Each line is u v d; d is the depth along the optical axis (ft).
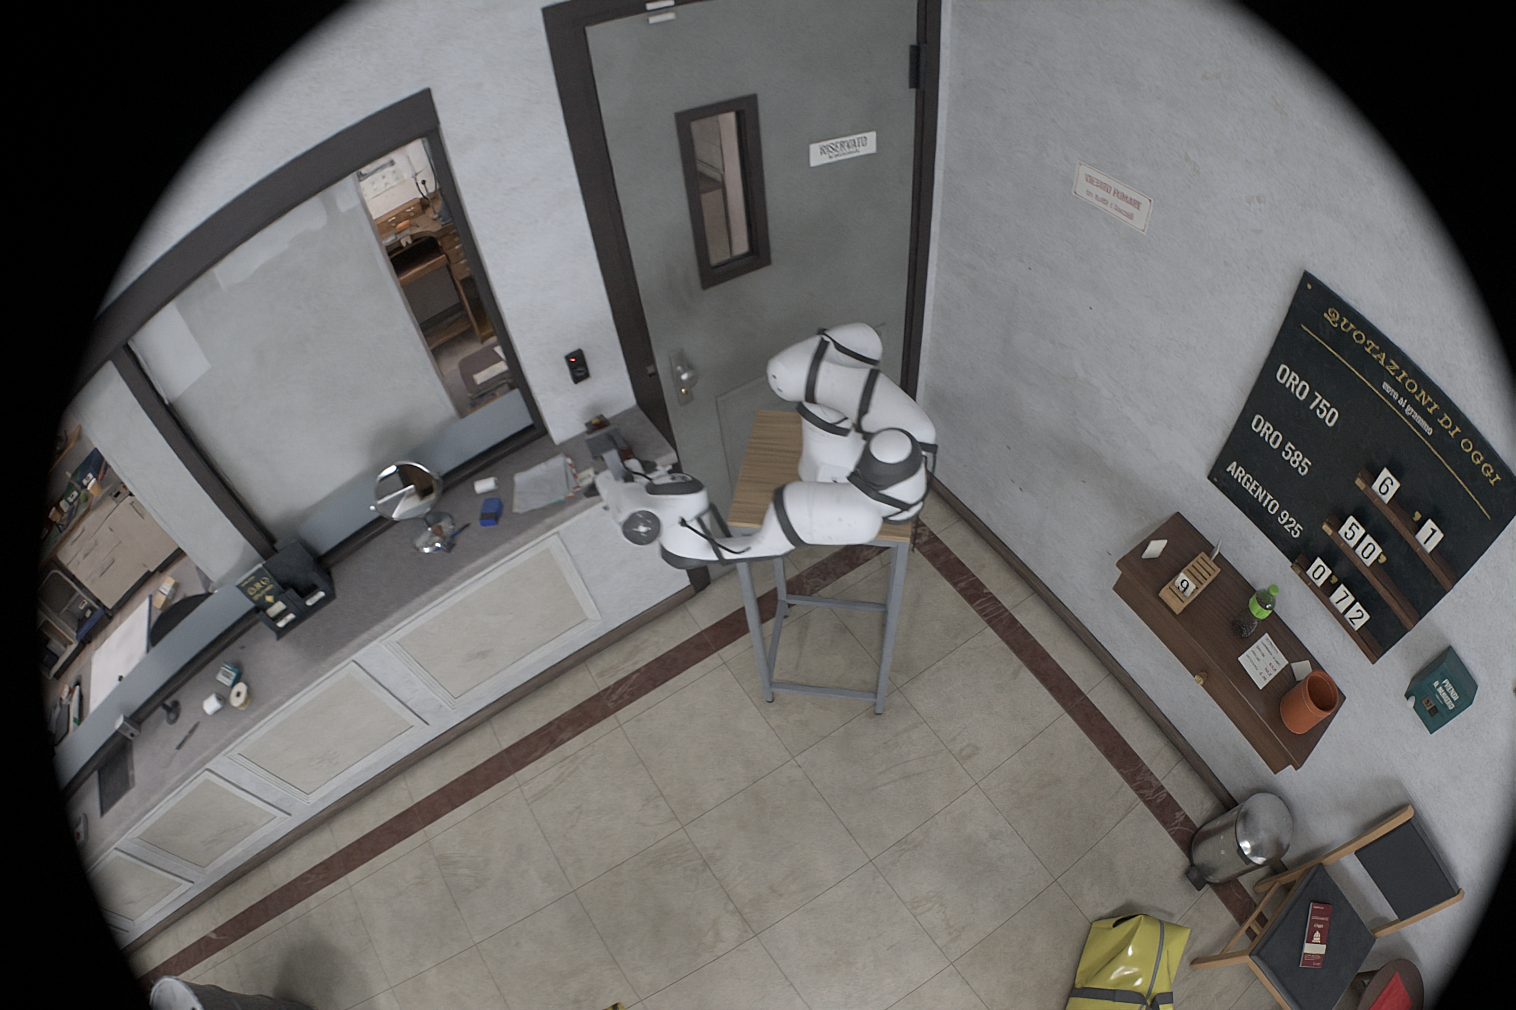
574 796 7.525
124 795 4.070
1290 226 3.111
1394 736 4.168
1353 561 3.873
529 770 7.700
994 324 6.617
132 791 4.100
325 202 3.286
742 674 8.250
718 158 9.062
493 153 3.484
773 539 4.013
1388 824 4.185
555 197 4.048
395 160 9.388
